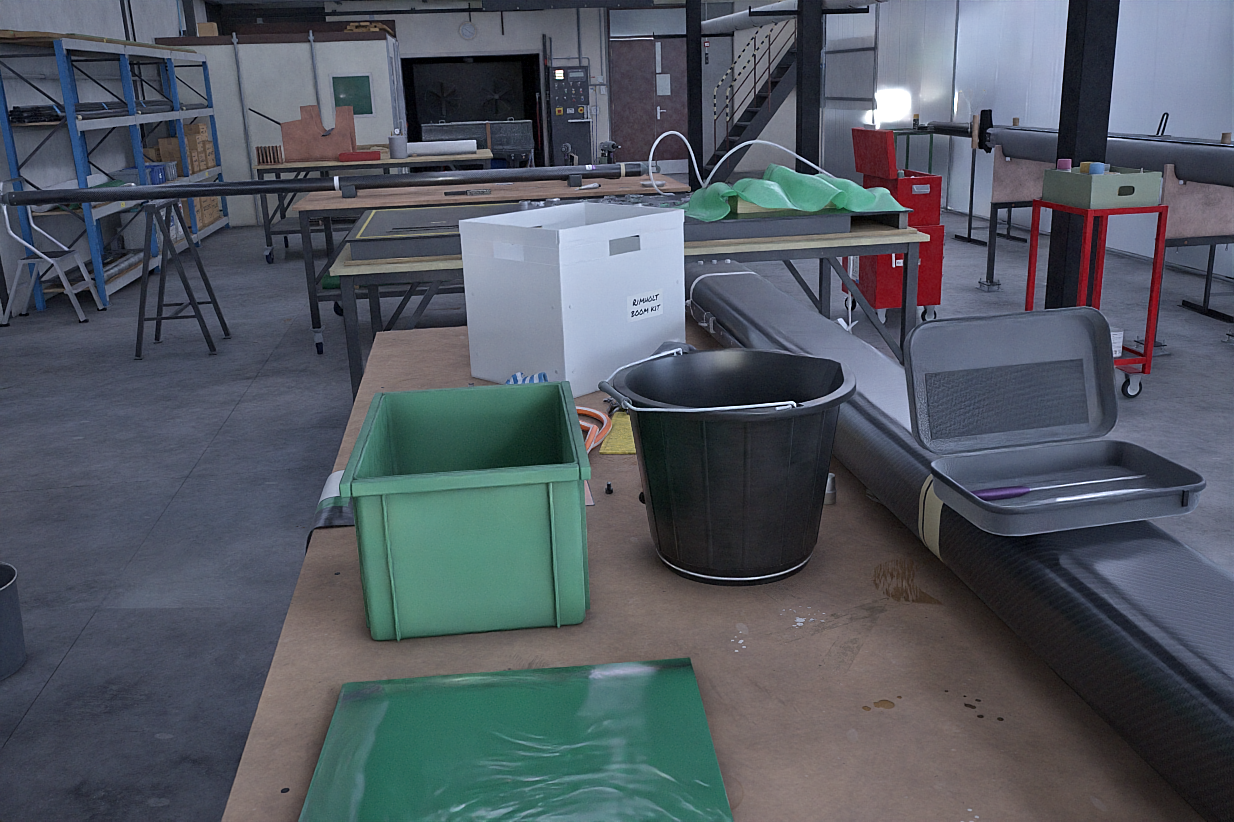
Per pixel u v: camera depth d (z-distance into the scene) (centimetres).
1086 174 505.6
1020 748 110.3
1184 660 98.3
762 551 144.6
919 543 158.7
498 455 169.3
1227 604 106.7
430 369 265.7
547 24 1723.8
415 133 2041.5
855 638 132.8
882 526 165.1
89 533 411.9
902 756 109.7
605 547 161.2
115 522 421.6
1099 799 102.3
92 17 1063.0
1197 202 592.8
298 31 1660.4
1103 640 107.2
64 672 312.8
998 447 139.7
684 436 139.4
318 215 655.4
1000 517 122.7
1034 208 541.1
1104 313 711.7
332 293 670.0
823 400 137.9
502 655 131.8
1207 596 108.5
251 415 554.6
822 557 155.3
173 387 612.9
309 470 471.5
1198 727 93.3
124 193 670.5
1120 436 477.7
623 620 139.3
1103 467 142.3
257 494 445.6
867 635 133.4
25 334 765.2
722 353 164.5
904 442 158.8
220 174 1299.7
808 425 139.5
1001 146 769.7
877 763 108.8
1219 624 103.0
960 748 110.7
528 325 238.9
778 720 116.6
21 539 408.5
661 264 250.6
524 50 1729.1
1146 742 100.7
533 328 238.0
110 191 669.4
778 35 1680.8
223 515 424.7
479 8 1691.4
